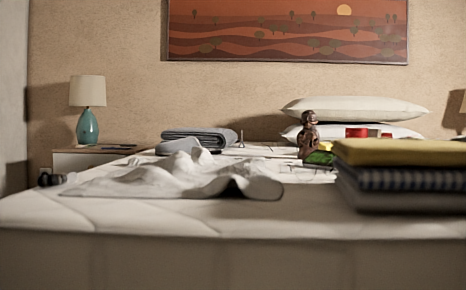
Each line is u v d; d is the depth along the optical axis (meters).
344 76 2.397
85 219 0.567
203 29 2.380
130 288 0.533
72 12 2.425
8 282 0.538
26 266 0.536
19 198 0.676
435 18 2.361
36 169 2.482
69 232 0.538
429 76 2.381
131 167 1.102
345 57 2.364
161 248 0.533
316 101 1.893
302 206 0.670
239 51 2.381
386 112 1.888
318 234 0.540
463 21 2.357
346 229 0.548
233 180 0.787
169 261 0.529
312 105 1.879
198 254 0.530
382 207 0.600
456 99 2.382
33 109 2.463
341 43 2.360
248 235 0.536
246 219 0.581
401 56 2.353
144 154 1.506
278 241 0.531
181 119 2.438
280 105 2.417
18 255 0.536
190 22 2.380
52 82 2.451
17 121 2.363
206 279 0.529
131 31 2.421
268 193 0.760
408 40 2.343
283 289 0.526
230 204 0.679
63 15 2.428
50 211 0.594
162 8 2.408
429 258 0.521
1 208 0.598
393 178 0.600
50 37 2.437
